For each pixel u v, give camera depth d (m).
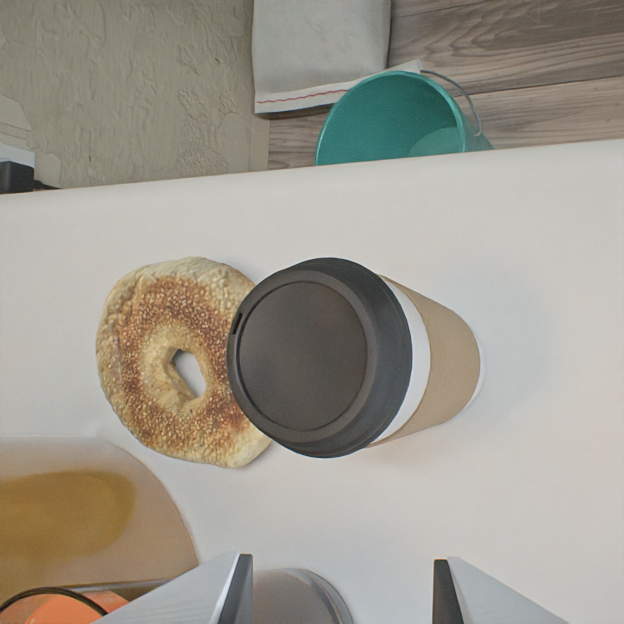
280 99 1.453
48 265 0.526
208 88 1.397
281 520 0.435
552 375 0.375
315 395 0.308
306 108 1.498
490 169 0.396
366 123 1.299
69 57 1.167
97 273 0.506
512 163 0.392
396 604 0.402
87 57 1.192
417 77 1.184
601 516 0.361
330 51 1.353
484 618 0.111
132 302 0.451
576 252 0.374
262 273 0.451
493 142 1.331
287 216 0.446
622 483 0.358
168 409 0.442
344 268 0.312
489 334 0.390
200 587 0.120
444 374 0.333
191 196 0.477
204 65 1.389
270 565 0.436
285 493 0.435
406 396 0.308
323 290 0.309
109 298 0.457
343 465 0.420
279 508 0.436
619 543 0.357
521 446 0.379
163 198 0.487
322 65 1.367
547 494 0.372
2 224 0.548
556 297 0.377
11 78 1.092
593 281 0.369
